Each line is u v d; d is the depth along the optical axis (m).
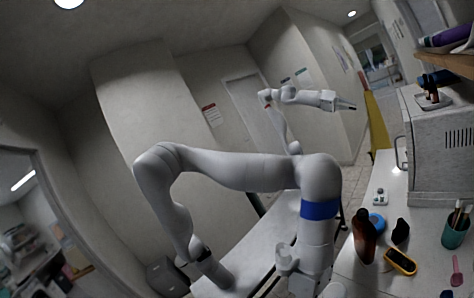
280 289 0.859
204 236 1.200
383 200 0.378
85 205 0.921
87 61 0.836
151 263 1.253
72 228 0.622
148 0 0.719
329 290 0.243
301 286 0.173
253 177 0.219
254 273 0.508
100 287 0.699
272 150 2.447
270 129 2.483
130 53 1.060
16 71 0.301
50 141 0.749
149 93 1.133
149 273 1.060
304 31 1.628
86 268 0.722
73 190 0.849
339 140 1.870
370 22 2.429
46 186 0.557
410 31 0.581
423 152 0.218
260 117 2.410
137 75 1.088
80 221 0.738
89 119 1.164
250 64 2.325
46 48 0.423
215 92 1.950
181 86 1.280
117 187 1.250
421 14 0.402
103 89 0.932
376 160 0.602
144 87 1.114
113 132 0.959
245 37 2.104
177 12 1.003
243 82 2.339
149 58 1.149
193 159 0.286
